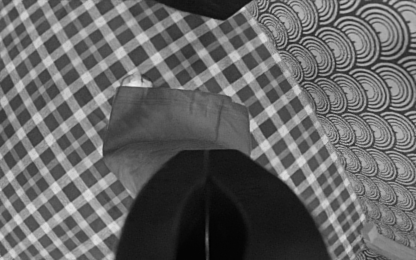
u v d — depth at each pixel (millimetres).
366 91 295
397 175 318
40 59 357
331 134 438
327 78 356
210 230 118
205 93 407
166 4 173
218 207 101
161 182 95
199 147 230
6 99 346
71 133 370
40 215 359
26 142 355
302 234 70
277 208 80
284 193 88
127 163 273
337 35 283
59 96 365
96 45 375
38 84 357
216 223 107
